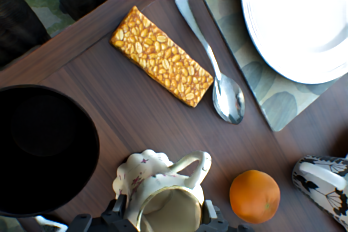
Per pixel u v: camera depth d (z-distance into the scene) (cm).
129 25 27.8
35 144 27.8
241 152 36.5
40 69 27.1
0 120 24.3
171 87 30.3
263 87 35.5
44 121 27.8
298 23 34.9
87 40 28.1
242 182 33.5
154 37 28.8
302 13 34.9
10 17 42.1
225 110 34.2
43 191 22.3
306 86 37.8
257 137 37.0
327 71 36.3
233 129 35.5
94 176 30.4
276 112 36.8
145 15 29.6
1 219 27.6
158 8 29.9
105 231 21.2
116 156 30.9
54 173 24.9
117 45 27.8
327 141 41.3
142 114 31.2
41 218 28.2
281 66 33.6
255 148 37.2
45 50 27.0
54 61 27.4
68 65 27.8
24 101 26.9
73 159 25.6
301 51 34.7
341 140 42.2
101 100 29.4
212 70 33.2
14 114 26.8
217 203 36.5
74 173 23.1
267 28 32.4
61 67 28.0
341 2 36.5
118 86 29.8
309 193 36.3
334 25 36.8
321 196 34.1
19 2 41.7
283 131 38.3
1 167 22.8
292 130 38.8
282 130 38.2
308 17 35.3
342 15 36.9
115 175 31.2
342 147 42.5
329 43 36.7
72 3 52.2
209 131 34.4
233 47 33.2
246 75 34.4
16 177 23.2
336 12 36.6
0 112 23.4
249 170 35.2
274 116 36.8
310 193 36.0
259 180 33.0
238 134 35.9
